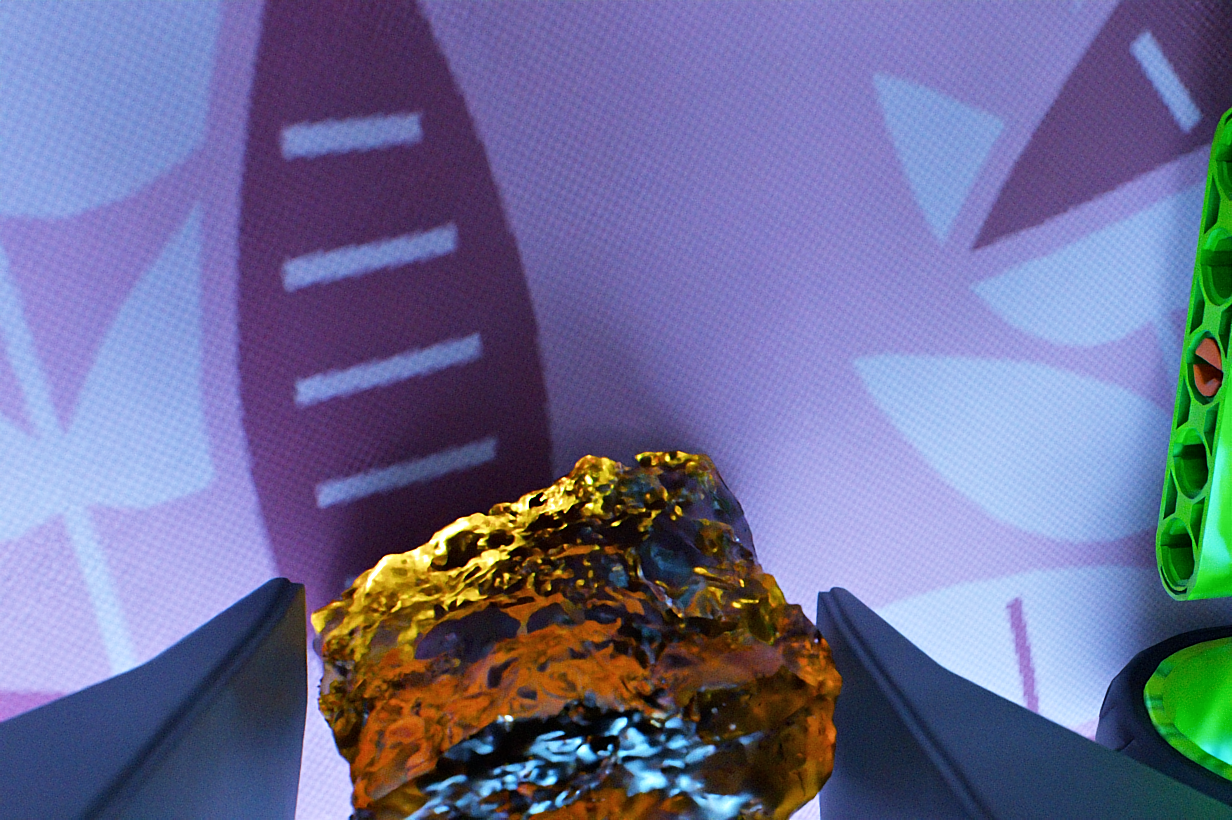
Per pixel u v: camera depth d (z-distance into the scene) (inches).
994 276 7.31
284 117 6.17
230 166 6.17
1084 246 7.39
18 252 6.07
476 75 6.31
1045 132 7.12
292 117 6.17
